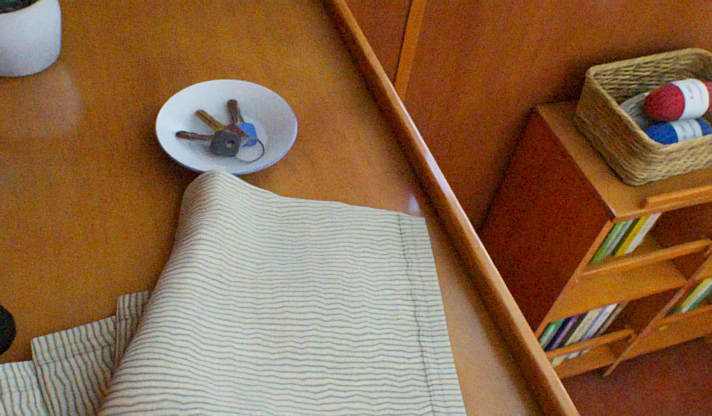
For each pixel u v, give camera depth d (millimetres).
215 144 516
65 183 494
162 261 460
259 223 477
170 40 617
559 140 1156
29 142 516
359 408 399
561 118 1192
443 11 969
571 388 1738
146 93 567
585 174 1107
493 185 1368
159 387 349
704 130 1114
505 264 1413
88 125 535
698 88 1089
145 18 634
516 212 1332
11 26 517
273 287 437
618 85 1250
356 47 616
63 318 423
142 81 576
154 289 409
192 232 438
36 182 491
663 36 1183
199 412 346
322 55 629
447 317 458
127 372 353
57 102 547
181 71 591
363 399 404
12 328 406
